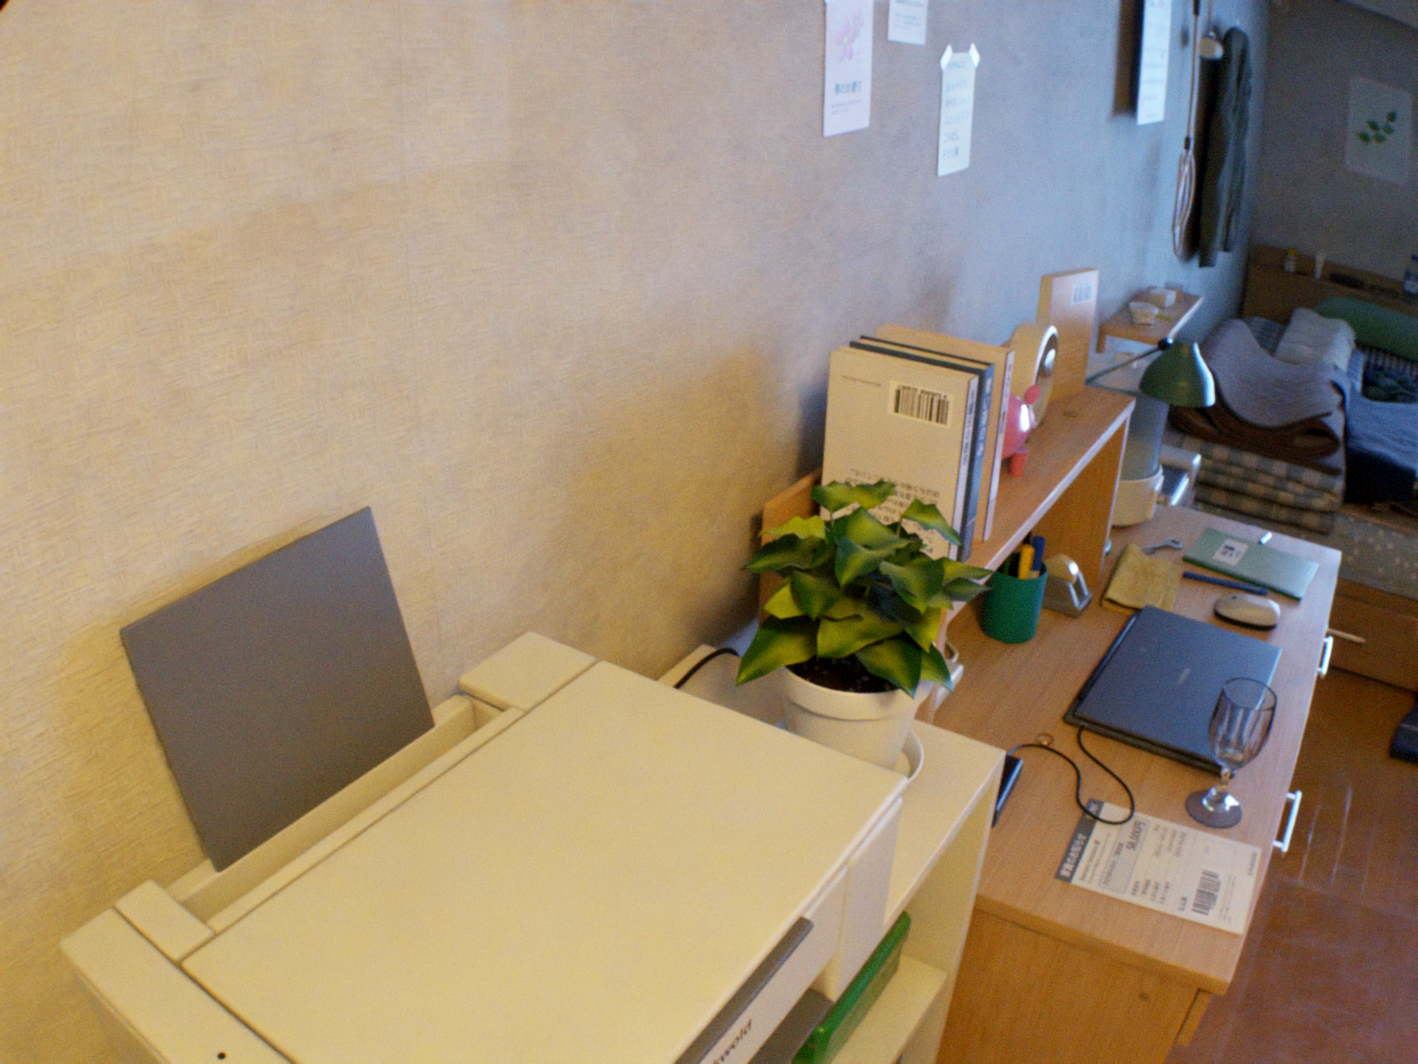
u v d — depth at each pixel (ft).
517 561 2.711
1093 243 6.601
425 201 2.143
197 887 1.846
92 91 1.444
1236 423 8.843
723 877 1.903
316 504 2.121
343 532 2.117
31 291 1.471
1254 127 12.681
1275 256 14.021
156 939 1.666
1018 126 4.939
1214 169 9.016
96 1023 1.855
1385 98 12.249
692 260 3.001
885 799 2.099
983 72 4.419
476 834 1.975
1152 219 8.017
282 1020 1.553
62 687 1.698
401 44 1.960
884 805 2.087
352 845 1.927
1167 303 7.797
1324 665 5.494
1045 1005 3.638
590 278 2.656
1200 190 9.731
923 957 3.402
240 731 1.930
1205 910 3.479
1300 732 4.379
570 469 2.795
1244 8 10.598
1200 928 3.408
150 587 1.825
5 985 1.628
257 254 1.839
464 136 2.177
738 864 1.933
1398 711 8.521
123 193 1.566
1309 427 8.467
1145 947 3.348
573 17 2.332
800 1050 2.965
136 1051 1.585
